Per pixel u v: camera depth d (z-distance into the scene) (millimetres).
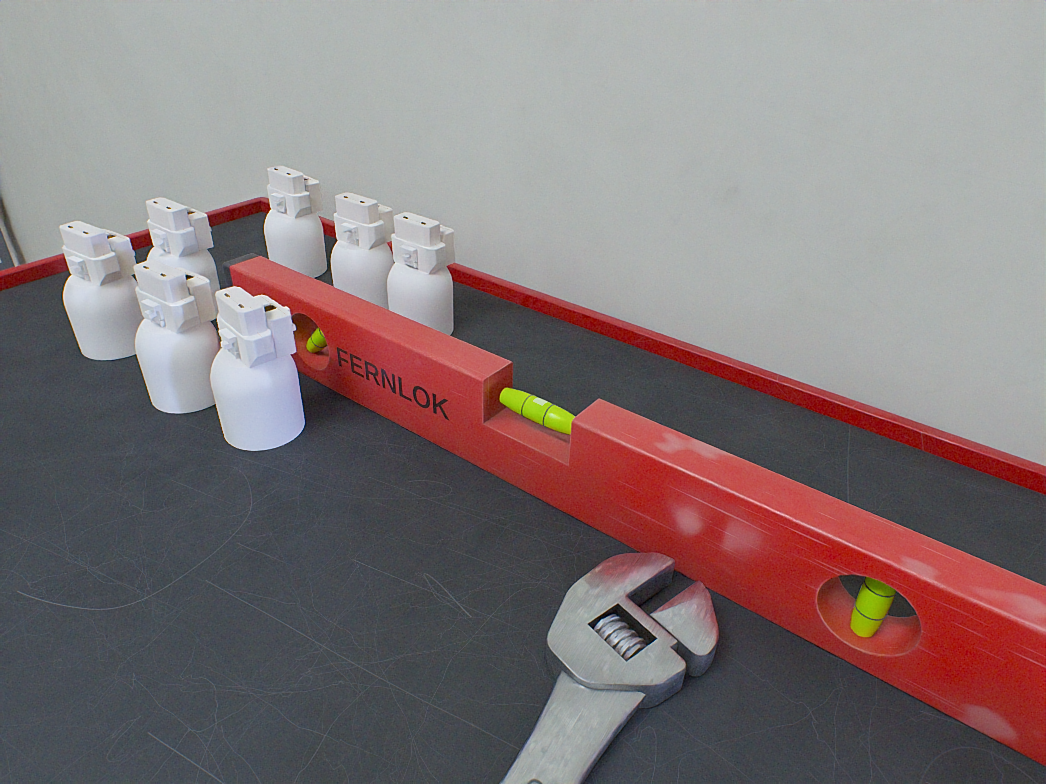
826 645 270
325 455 363
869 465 366
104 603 283
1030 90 321
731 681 260
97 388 408
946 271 372
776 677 262
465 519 327
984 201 349
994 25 319
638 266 482
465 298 514
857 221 387
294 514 327
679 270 465
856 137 371
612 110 446
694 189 436
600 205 480
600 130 457
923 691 253
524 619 281
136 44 730
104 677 256
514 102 487
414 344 353
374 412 395
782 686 259
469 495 340
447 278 448
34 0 816
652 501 294
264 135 667
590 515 321
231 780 227
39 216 1076
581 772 222
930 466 367
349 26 547
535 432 336
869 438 386
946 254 368
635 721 247
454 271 536
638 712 249
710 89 405
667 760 235
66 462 353
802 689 258
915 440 380
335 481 346
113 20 737
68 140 913
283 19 587
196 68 686
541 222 516
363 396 394
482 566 303
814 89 373
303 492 339
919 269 379
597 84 445
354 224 463
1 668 258
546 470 326
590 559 308
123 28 732
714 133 414
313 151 634
